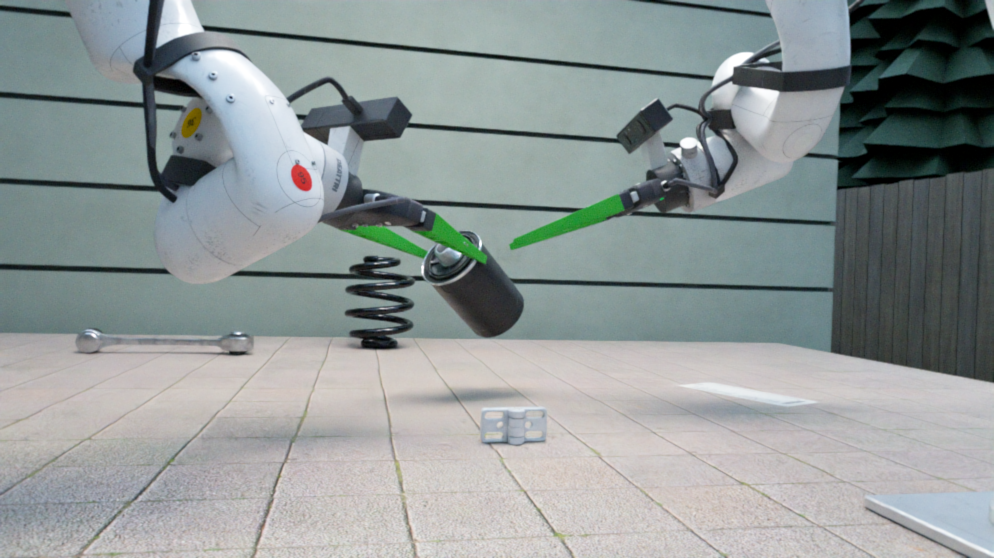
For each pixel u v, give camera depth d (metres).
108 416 0.683
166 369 0.985
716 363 1.249
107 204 1.460
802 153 0.748
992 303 4.663
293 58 1.534
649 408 0.811
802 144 0.735
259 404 0.764
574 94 1.675
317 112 0.714
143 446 0.579
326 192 0.627
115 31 0.510
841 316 6.044
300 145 0.529
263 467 0.530
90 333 1.119
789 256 1.808
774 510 0.469
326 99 1.551
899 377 1.141
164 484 0.483
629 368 1.147
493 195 1.636
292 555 0.372
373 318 1.386
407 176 1.593
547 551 0.388
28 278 1.430
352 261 1.570
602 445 0.630
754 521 0.446
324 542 0.391
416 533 0.408
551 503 0.469
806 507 0.477
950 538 0.408
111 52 0.513
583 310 1.689
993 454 0.643
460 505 0.459
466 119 1.619
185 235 0.527
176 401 0.766
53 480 0.484
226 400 0.780
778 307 1.804
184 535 0.395
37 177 1.431
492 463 0.561
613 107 1.696
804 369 1.204
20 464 0.518
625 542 0.405
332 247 1.560
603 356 1.300
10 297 1.424
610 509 0.460
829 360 1.350
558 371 1.087
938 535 0.417
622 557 0.383
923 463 0.603
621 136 0.883
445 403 0.802
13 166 1.421
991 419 0.809
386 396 0.834
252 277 1.524
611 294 1.704
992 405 0.904
